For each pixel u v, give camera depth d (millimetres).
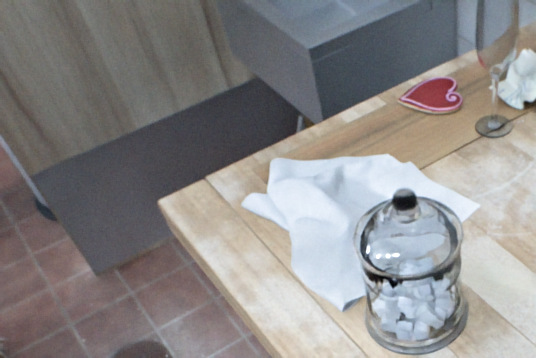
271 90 2075
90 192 1914
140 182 1992
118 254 2100
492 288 805
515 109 1023
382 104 1056
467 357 744
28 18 1553
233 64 1943
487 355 744
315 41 1266
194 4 1768
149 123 1896
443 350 752
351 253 842
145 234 2116
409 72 1445
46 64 1637
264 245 873
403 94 1053
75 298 2070
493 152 966
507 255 838
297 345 767
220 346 1923
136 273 2124
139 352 1925
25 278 2136
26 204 2365
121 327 1987
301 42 1267
